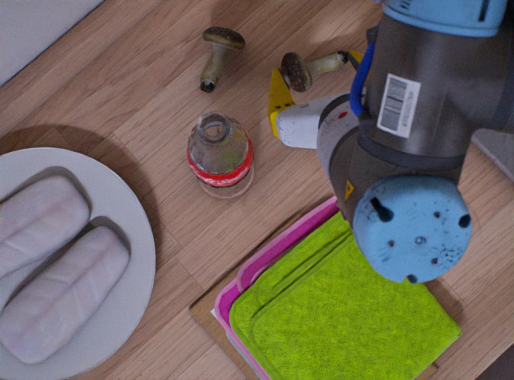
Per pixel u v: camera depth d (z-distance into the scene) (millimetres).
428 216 429
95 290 674
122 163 715
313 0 735
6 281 695
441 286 695
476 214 704
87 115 722
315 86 723
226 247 703
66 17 669
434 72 411
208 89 708
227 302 689
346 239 683
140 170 714
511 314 690
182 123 720
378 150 440
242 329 680
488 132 704
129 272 688
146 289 680
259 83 724
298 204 707
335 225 690
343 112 532
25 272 696
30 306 670
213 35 697
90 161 698
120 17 697
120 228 694
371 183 446
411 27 408
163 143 717
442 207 428
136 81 726
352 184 462
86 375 688
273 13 734
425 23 402
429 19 402
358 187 456
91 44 698
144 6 714
